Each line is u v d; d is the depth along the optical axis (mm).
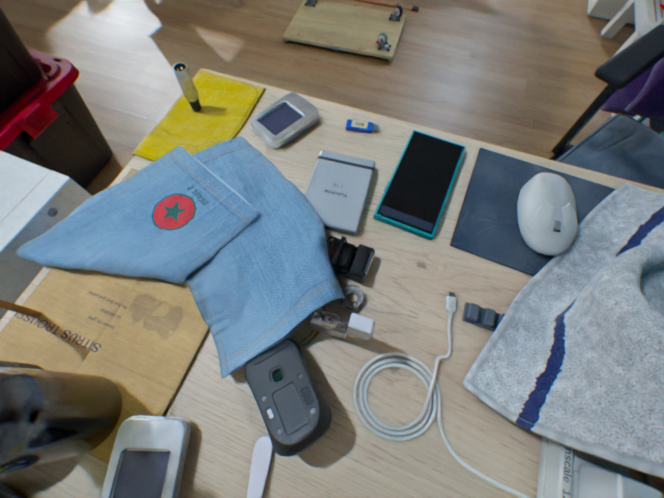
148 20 1824
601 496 235
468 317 342
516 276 374
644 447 212
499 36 1752
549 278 365
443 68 1641
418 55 1685
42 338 341
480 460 297
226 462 297
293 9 1865
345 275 364
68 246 373
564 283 362
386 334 346
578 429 249
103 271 360
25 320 349
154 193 414
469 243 389
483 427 308
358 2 1893
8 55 944
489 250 385
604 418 240
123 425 288
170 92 1571
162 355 333
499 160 443
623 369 244
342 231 392
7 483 290
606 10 1777
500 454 299
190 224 394
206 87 508
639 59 640
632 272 286
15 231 396
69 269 375
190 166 434
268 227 395
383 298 363
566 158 824
